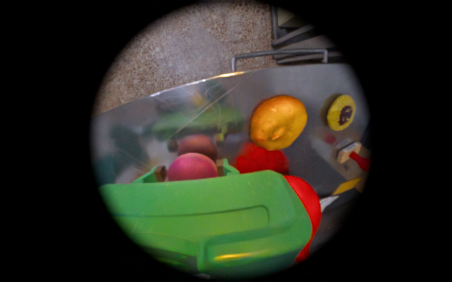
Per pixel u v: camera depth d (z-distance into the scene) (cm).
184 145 16.5
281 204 7.1
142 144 15.4
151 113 13.4
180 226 6.5
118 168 17.0
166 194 8.7
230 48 76.6
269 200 7.8
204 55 76.9
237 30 70.5
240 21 67.4
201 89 12.9
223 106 14.3
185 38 69.0
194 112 14.2
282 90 14.2
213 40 72.4
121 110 12.5
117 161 16.3
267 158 20.0
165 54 72.2
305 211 6.0
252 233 5.6
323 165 24.1
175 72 79.9
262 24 69.5
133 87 79.5
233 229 6.3
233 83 13.1
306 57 53.7
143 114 13.3
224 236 5.6
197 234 6.0
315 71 13.2
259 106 14.9
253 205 7.5
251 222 6.6
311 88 14.4
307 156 21.4
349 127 19.2
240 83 13.2
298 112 14.7
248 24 68.9
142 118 13.5
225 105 14.3
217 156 18.3
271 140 16.5
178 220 6.9
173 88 12.4
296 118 15.1
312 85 14.2
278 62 81.9
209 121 15.1
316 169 24.4
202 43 72.4
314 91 14.7
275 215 6.5
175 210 7.4
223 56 79.0
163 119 14.1
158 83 81.8
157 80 80.5
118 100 81.9
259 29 71.3
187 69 80.2
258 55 22.3
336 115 15.5
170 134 15.3
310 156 21.6
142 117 13.5
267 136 16.0
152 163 17.4
